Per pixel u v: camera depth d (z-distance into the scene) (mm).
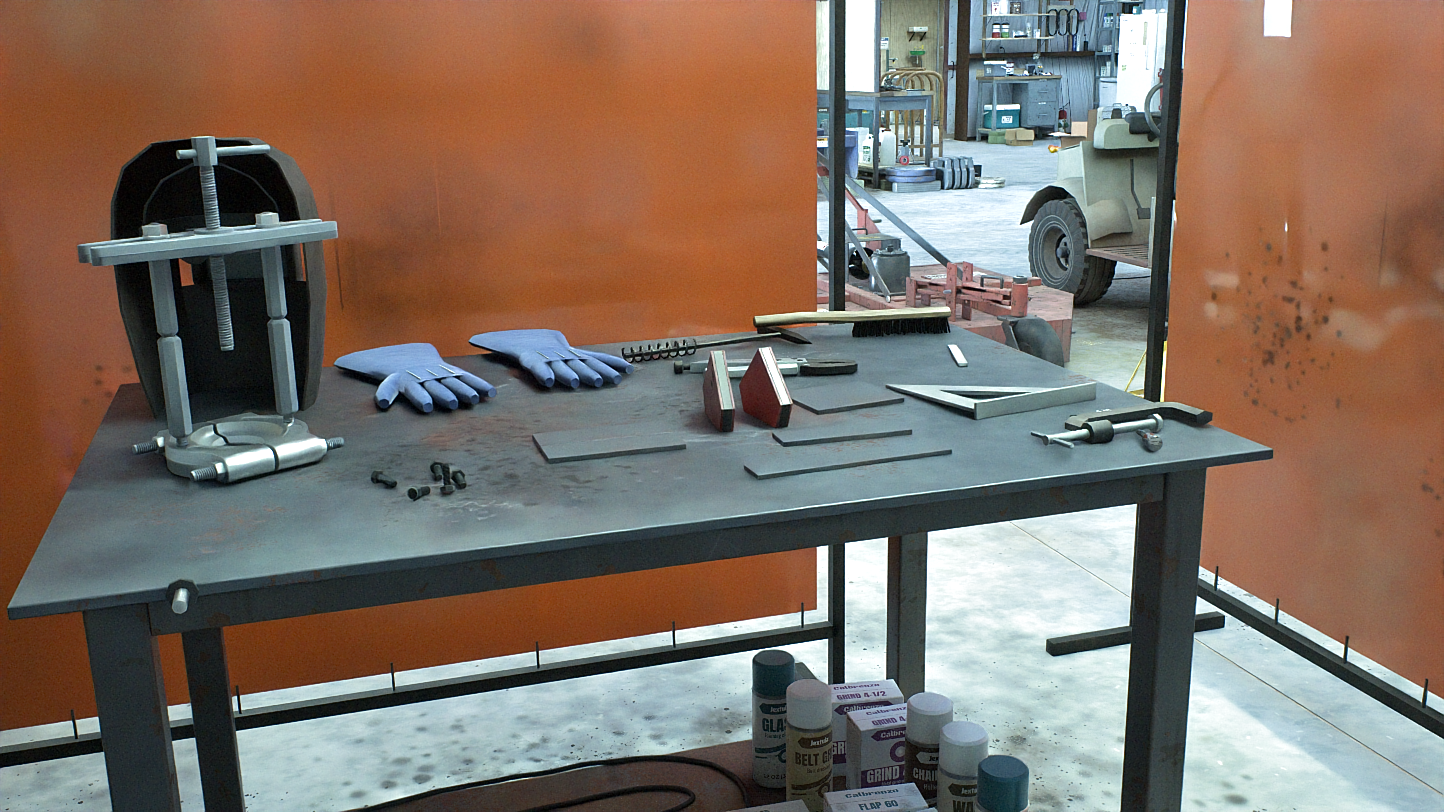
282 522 1240
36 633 2128
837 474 1346
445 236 2171
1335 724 2577
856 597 3226
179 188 1699
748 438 1479
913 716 1836
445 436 1512
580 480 1345
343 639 2283
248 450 1369
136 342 1625
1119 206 6511
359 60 2073
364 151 2108
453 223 2171
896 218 6150
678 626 2470
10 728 2152
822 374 1766
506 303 2232
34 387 2040
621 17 2174
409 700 2332
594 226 2246
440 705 2729
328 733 2625
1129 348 5823
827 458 1383
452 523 1227
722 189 2302
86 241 2020
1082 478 1337
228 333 1402
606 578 2405
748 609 2506
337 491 1326
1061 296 5883
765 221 2337
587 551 1249
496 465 1400
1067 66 19659
